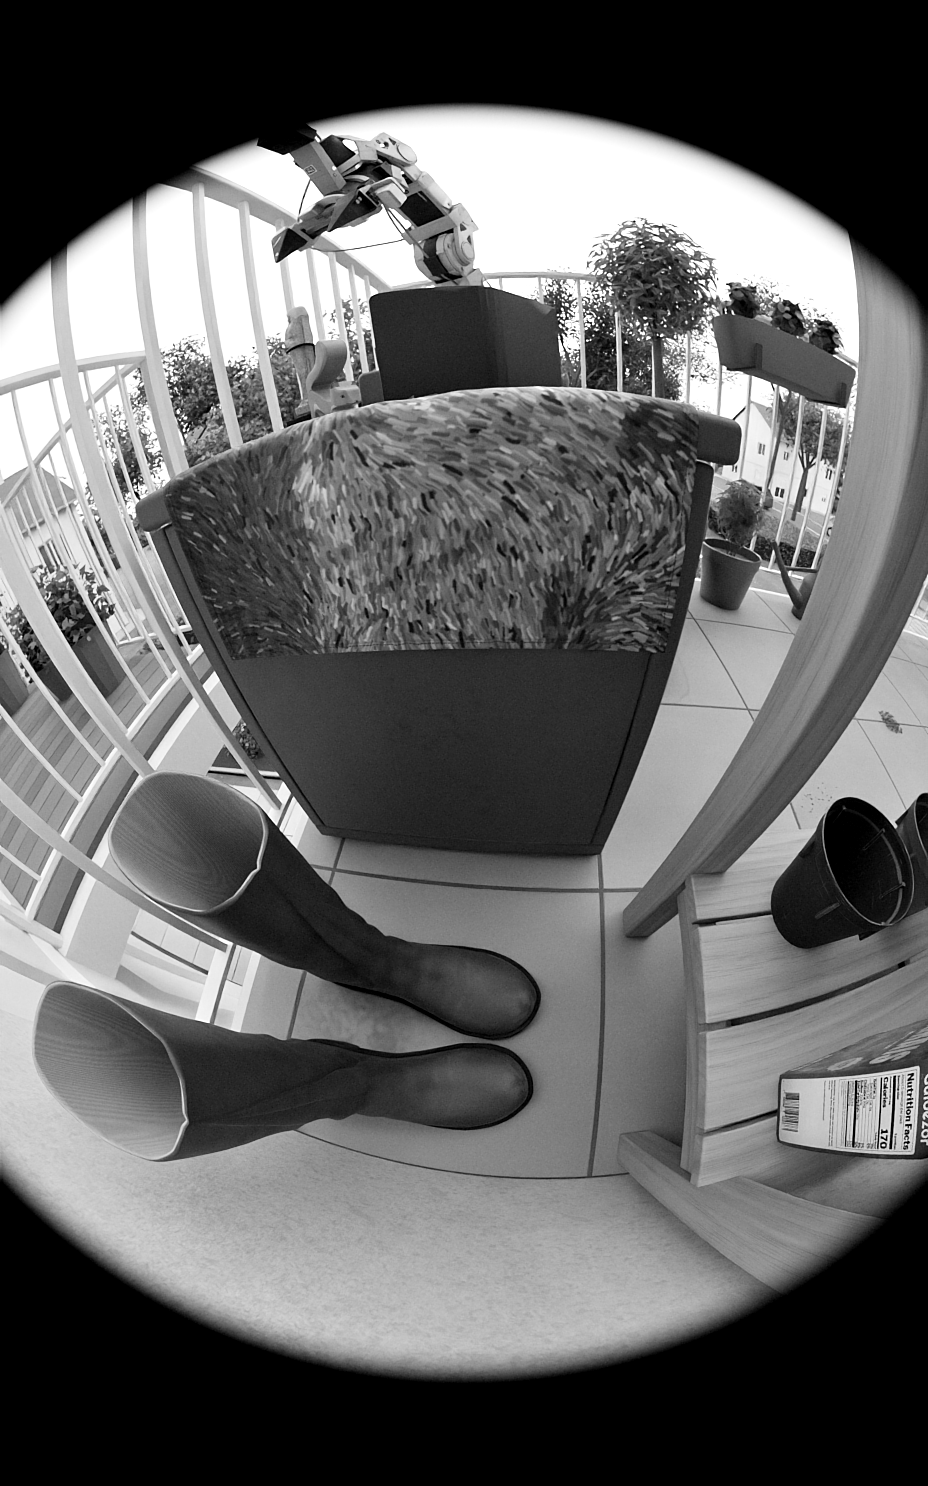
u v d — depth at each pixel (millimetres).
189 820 236
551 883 506
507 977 382
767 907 243
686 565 210
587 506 186
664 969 398
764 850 279
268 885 179
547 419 152
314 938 231
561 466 171
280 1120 136
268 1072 156
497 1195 196
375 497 196
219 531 211
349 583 242
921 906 147
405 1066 297
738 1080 155
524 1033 370
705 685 759
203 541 217
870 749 570
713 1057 174
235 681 342
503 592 237
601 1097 299
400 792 448
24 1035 118
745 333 385
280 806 510
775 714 173
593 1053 340
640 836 538
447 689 322
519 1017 351
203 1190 92
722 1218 61
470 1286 59
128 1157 79
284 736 397
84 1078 83
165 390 185
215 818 243
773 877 260
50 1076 61
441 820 485
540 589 232
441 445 169
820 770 562
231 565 233
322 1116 182
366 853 564
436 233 188
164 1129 94
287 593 251
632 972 404
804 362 366
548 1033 367
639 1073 311
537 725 340
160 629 282
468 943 459
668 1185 129
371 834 544
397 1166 247
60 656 175
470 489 188
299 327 214
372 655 303
